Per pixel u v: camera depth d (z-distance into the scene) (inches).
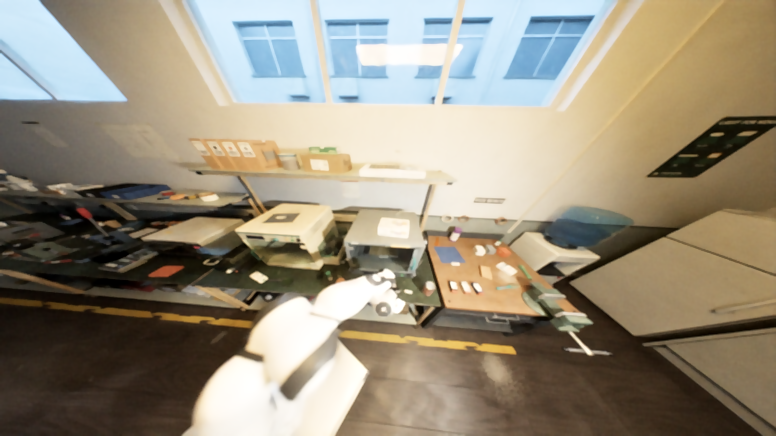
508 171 38.70
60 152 45.07
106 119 37.46
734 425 32.88
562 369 40.44
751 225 33.05
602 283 54.70
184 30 27.21
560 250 42.02
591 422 32.76
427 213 47.04
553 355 43.10
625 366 41.32
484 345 44.81
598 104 28.62
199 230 41.84
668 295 41.90
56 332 45.07
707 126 29.60
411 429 31.39
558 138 32.90
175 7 25.91
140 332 45.61
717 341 35.84
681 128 30.12
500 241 49.60
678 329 40.21
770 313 30.79
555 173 38.14
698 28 21.85
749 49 23.02
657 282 43.76
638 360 42.56
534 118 30.82
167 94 32.84
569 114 29.96
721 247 35.82
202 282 35.90
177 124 36.98
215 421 8.23
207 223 45.32
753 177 35.27
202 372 38.21
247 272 38.90
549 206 44.96
